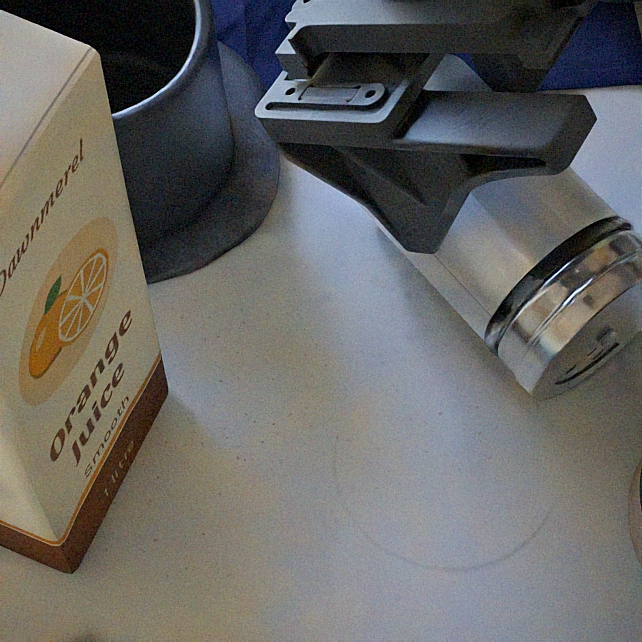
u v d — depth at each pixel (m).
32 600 0.474
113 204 0.377
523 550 0.485
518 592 0.478
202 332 0.518
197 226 0.529
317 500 0.491
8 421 0.364
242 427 0.502
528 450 0.500
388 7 0.401
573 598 0.478
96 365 0.417
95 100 0.338
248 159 0.541
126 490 0.491
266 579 0.479
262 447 0.499
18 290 0.337
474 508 0.491
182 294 0.524
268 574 0.480
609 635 0.473
